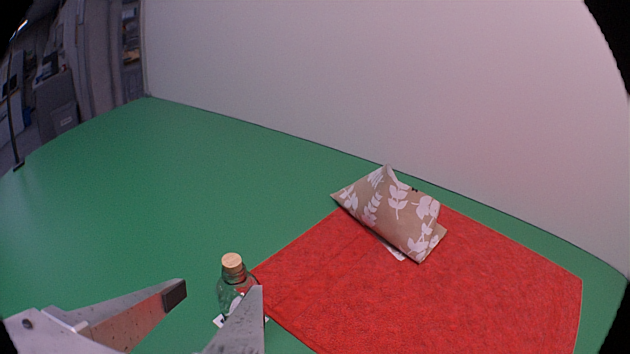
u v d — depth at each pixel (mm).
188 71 750
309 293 308
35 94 1984
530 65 314
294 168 531
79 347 52
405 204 341
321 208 440
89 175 485
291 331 267
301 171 523
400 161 530
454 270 335
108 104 1914
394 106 489
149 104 843
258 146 597
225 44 632
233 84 677
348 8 444
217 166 526
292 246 367
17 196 398
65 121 2366
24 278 243
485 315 273
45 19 3395
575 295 264
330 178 509
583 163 308
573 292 270
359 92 514
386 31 430
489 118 398
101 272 300
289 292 308
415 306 293
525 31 291
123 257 328
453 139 452
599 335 168
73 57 2179
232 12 577
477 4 319
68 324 68
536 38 283
